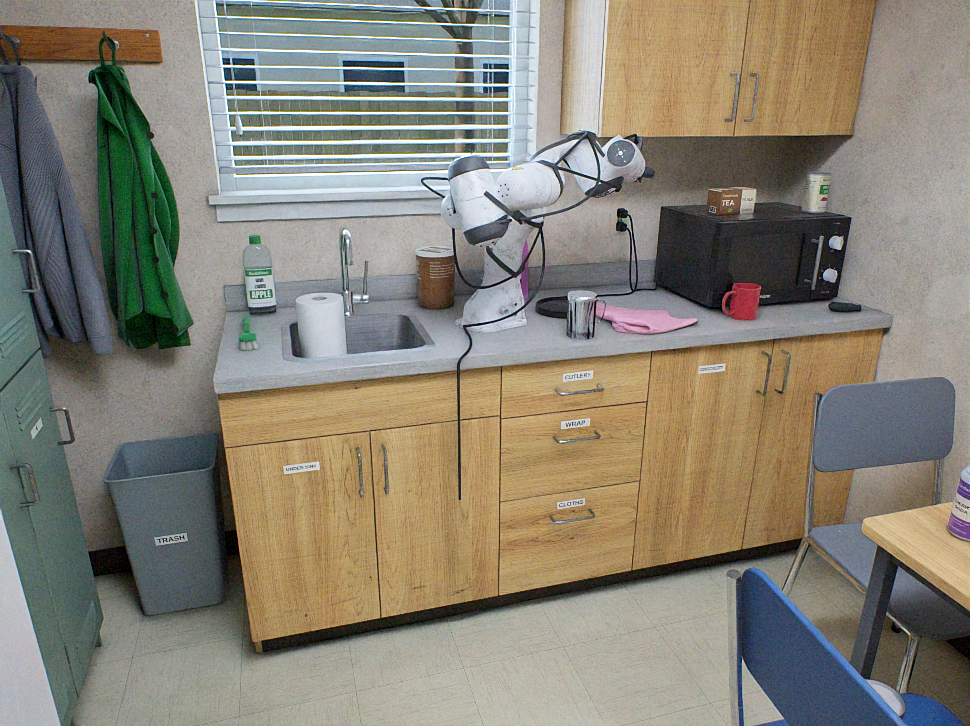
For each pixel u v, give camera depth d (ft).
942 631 4.917
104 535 7.700
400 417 6.060
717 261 7.045
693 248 7.422
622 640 6.922
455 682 6.411
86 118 6.333
